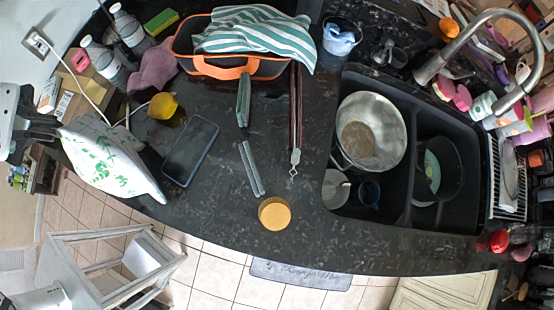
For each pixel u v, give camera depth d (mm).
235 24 391
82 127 202
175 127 447
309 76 484
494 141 455
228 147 436
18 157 117
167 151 432
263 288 1142
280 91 472
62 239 446
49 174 1149
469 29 253
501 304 268
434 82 480
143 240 1049
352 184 662
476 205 443
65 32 383
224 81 478
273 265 1180
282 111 458
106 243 1170
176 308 1072
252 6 425
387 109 575
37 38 258
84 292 353
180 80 479
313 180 420
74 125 189
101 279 922
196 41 477
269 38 358
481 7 910
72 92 363
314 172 424
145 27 506
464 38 280
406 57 481
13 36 194
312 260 377
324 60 499
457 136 588
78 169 226
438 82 463
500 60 383
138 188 377
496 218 379
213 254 1198
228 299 1114
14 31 191
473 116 462
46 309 226
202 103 462
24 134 121
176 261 1001
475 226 417
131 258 938
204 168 424
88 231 621
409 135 536
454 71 453
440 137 559
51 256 369
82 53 372
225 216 399
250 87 450
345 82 593
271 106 461
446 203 606
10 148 112
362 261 374
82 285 362
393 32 453
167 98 405
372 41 522
